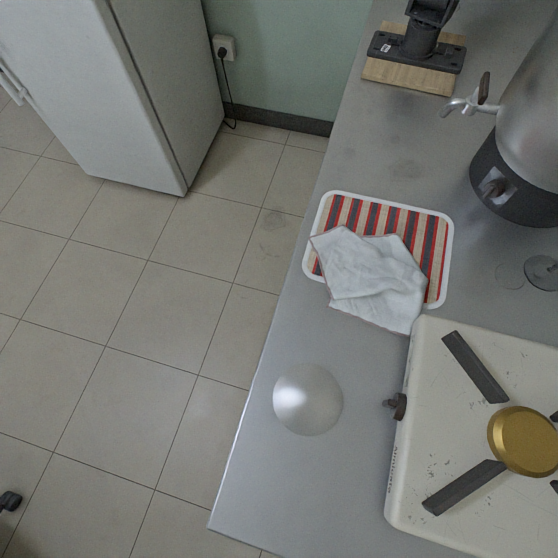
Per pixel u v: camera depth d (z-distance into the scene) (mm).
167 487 1204
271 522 422
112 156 1494
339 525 419
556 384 418
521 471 370
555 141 424
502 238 565
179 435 1269
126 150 1423
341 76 1491
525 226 573
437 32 664
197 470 1222
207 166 1760
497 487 379
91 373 1368
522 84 444
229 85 1700
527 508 370
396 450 412
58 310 1477
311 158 1759
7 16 994
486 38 760
